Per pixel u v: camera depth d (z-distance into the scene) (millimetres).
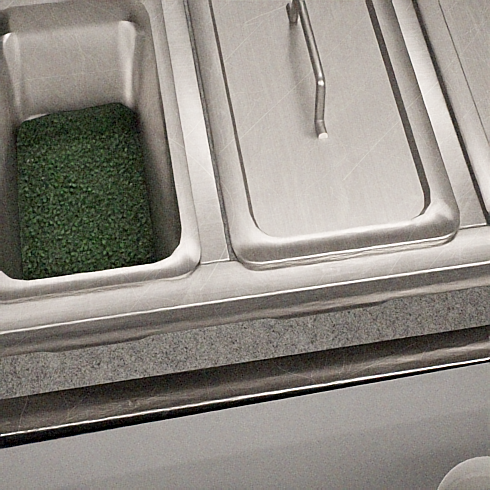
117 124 1000
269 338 1919
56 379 1857
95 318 780
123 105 1011
